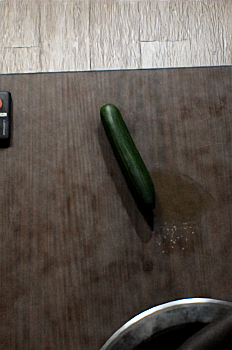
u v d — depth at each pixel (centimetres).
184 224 105.4
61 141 109.9
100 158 108.9
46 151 109.4
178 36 195.6
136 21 197.4
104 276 103.2
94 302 102.0
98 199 106.9
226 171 107.9
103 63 193.5
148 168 108.3
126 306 101.7
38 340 100.5
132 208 106.3
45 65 193.6
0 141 110.0
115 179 107.8
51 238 105.1
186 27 196.4
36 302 102.2
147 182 103.7
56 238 105.1
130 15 198.0
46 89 112.7
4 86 113.0
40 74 113.6
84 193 107.2
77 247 104.6
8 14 198.8
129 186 107.4
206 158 108.6
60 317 101.4
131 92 112.3
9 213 106.4
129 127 110.4
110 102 111.8
